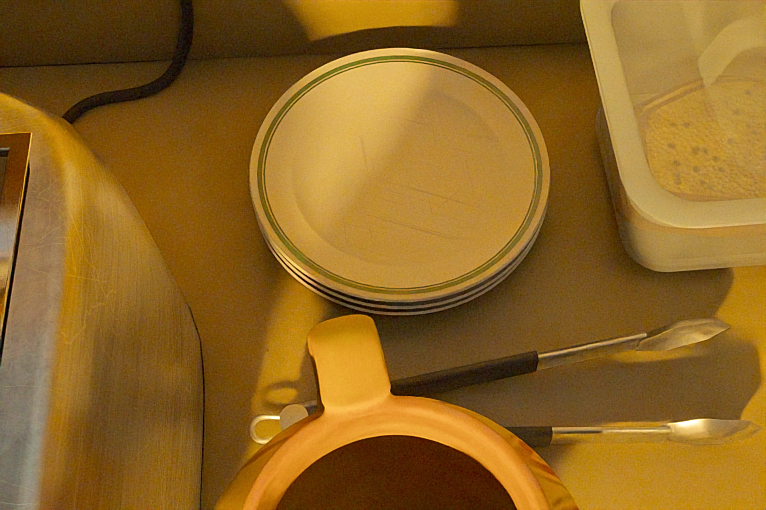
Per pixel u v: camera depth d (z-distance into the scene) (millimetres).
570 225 544
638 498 470
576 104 585
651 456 480
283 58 603
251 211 550
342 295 494
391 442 408
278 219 509
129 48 589
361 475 417
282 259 505
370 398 305
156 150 570
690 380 499
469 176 533
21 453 288
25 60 594
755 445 483
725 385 498
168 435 400
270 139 533
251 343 511
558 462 479
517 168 526
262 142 532
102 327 331
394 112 554
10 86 594
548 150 569
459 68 556
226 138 574
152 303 391
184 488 423
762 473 476
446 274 494
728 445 483
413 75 557
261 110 584
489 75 552
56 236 325
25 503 282
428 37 594
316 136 542
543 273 530
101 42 583
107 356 332
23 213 331
